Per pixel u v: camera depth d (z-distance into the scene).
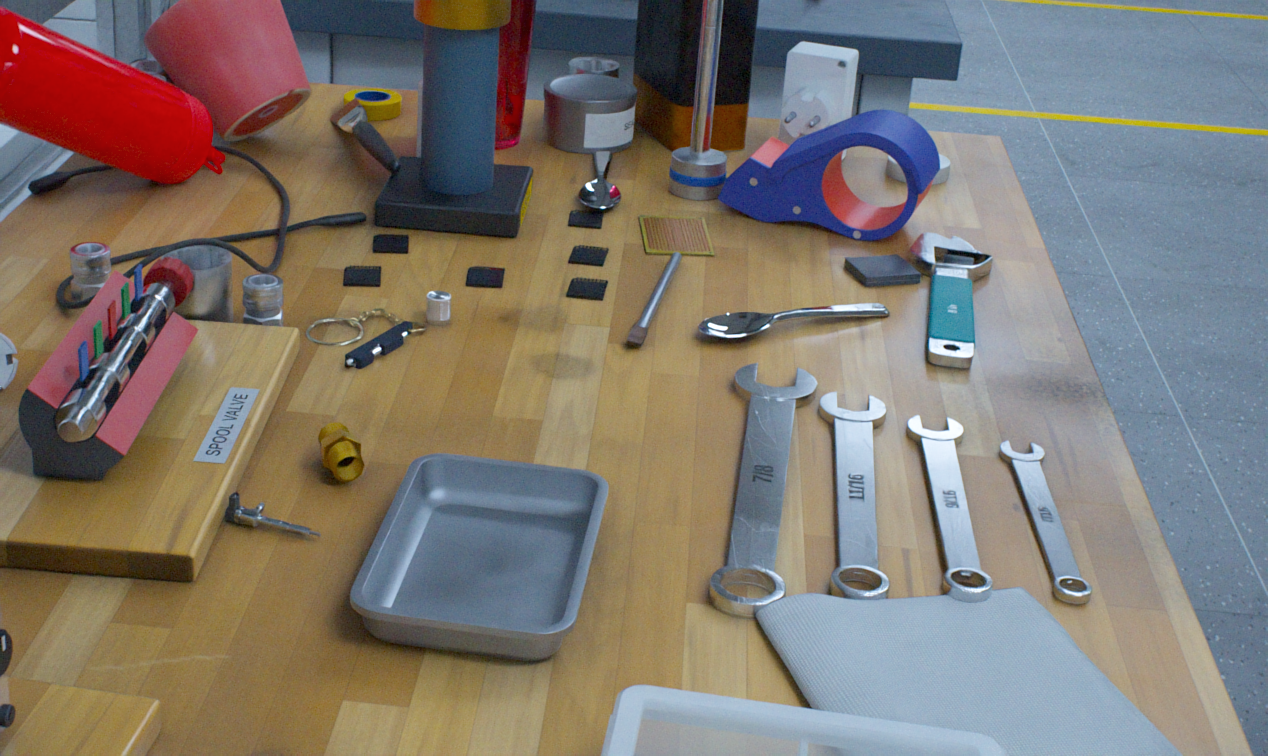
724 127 1.451
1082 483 0.979
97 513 0.870
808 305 1.183
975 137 1.527
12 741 0.710
